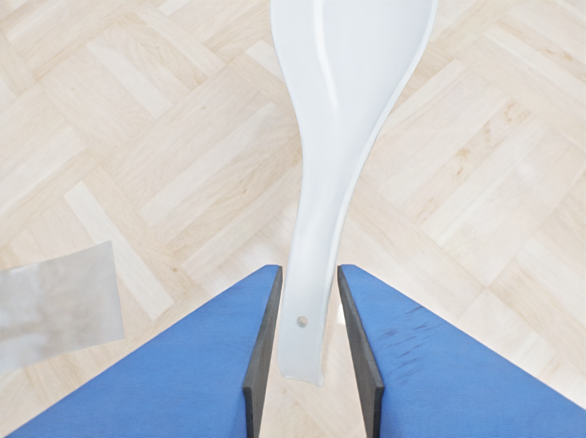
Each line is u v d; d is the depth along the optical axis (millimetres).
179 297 196
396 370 61
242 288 107
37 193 227
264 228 205
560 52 227
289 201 209
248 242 203
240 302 95
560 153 203
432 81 227
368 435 63
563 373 164
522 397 51
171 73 249
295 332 125
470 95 221
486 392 53
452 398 52
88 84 255
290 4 135
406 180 206
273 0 132
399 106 223
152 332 191
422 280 187
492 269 185
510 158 205
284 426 170
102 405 51
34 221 221
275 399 174
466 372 59
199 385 57
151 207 216
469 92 222
